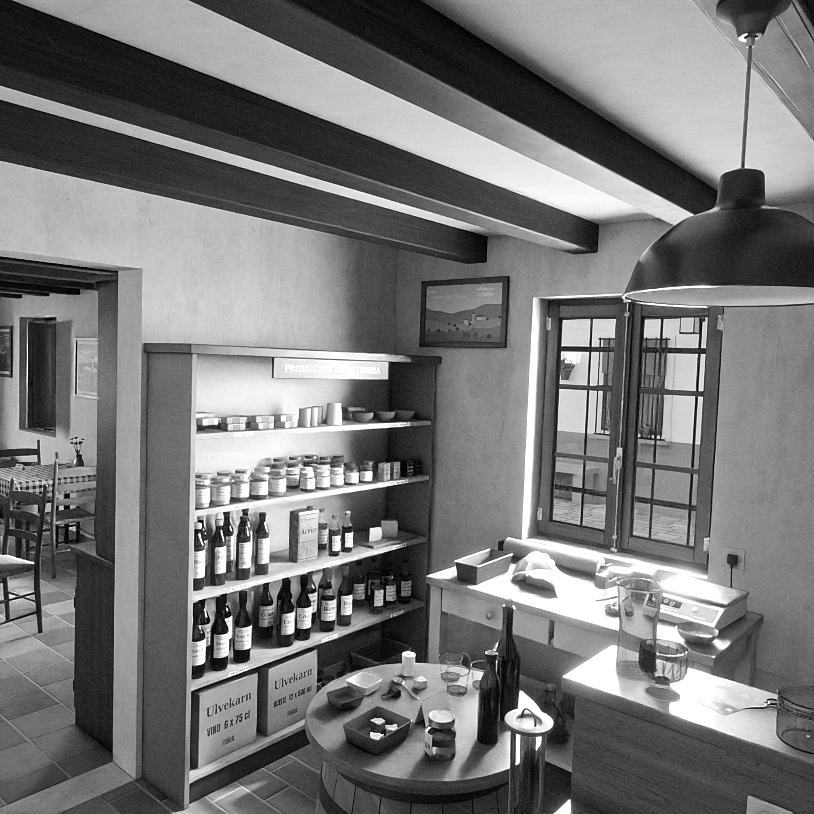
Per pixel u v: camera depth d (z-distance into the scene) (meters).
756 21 1.025
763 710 1.571
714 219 0.989
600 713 1.686
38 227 2.590
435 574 3.219
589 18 1.359
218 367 3.189
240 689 3.059
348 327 3.804
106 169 2.148
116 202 2.803
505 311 3.572
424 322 3.921
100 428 3.230
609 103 1.786
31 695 3.736
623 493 3.313
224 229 3.186
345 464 3.628
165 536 2.880
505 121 1.581
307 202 2.746
